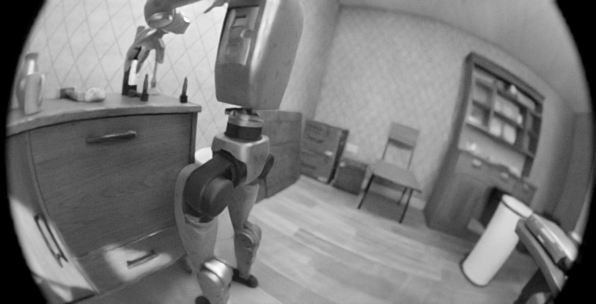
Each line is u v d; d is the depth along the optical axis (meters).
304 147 2.198
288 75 0.426
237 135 0.385
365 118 2.135
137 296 0.393
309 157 2.180
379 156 2.116
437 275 0.869
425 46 1.617
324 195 1.862
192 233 0.338
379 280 0.868
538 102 0.758
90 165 0.226
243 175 0.385
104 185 0.268
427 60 1.645
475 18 0.950
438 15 1.330
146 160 0.379
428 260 1.038
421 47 1.645
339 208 1.664
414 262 1.025
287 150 1.778
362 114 2.145
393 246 1.205
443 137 1.702
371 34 1.906
